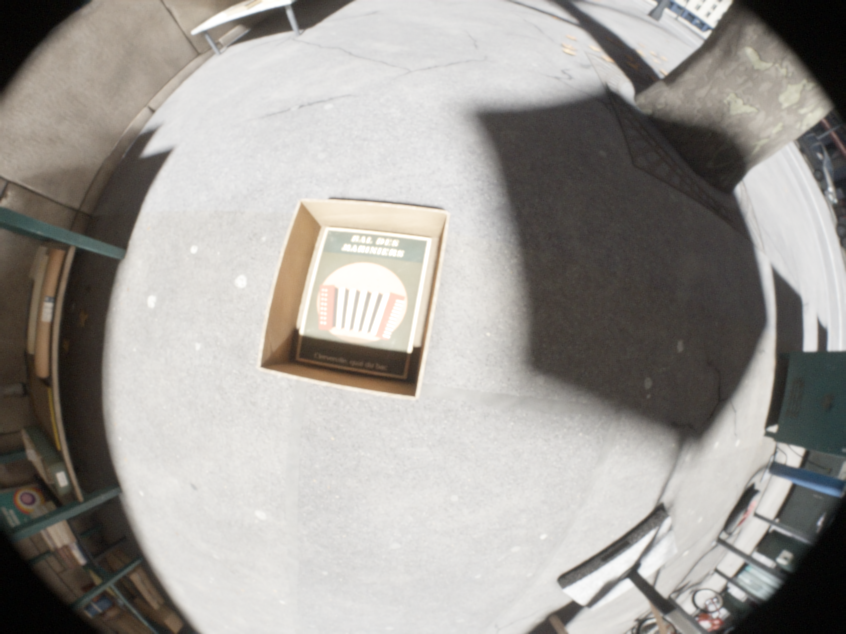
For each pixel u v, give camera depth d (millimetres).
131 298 576
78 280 586
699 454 514
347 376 507
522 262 584
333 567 486
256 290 577
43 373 287
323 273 554
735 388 538
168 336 563
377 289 550
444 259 584
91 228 613
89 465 488
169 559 445
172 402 542
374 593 470
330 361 534
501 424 544
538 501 517
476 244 588
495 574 481
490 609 450
